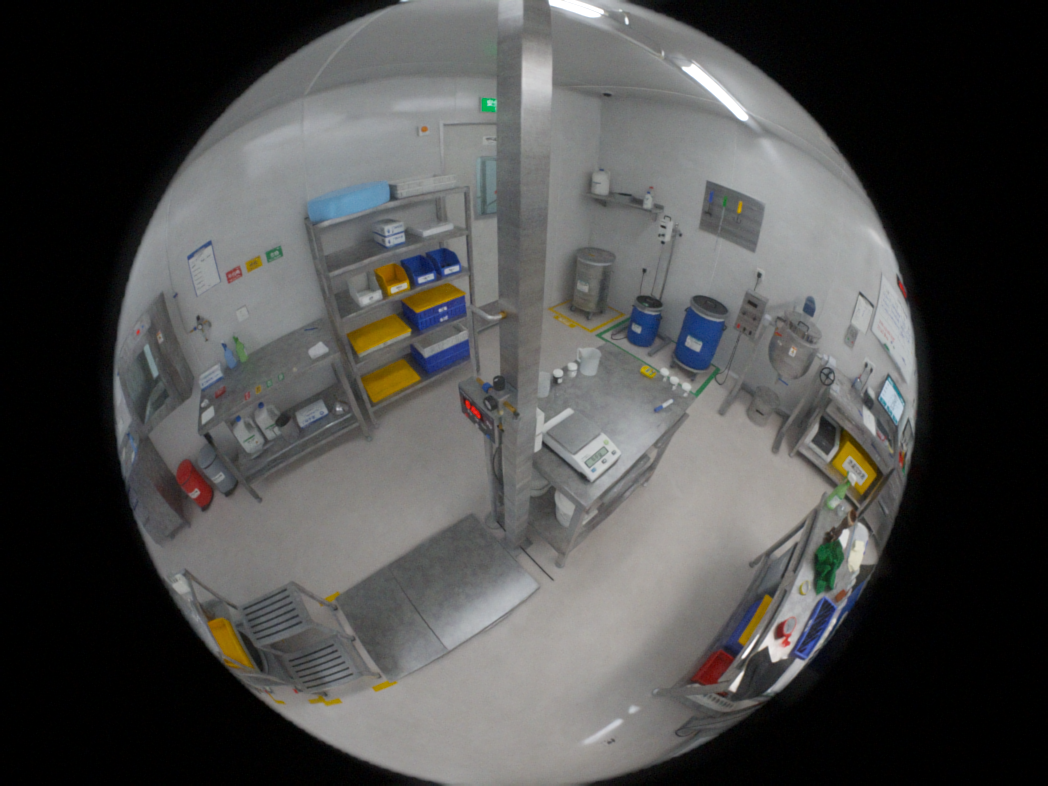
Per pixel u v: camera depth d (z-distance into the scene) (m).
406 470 2.144
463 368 2.947
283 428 1.895
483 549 1.714
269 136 1.096
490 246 2.899
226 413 1.395
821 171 1.137
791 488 1.903
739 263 2.389
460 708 1.029
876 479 1.358
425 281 2.093
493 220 2.753
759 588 1.210
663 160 2.427
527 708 1.044
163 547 1.093
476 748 0.804
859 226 1.052
